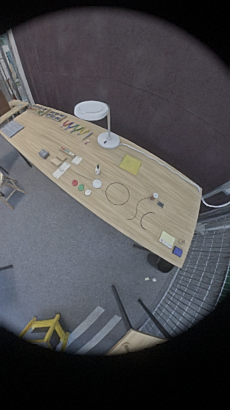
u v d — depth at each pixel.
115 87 0.700
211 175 0.675
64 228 1.214
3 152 1.748
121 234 1.200
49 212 1.292
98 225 1.245
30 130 0.860
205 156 0.626
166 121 0.669
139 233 0.511
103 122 1.073
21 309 0.677
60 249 1.099
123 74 0.581
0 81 1.530
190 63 0.296
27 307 0.707
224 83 0.247
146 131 0.847
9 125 0.904
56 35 0.468
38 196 1.381
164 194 0.611
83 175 0.647
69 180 0.639
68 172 0.663
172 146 0.786
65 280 0.934
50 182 1.482
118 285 0.922
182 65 0.331
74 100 1.031
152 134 0.832
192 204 0.580
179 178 0.668
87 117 0.378
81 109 0.388
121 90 0.694
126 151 0.754
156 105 0.626
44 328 0.511
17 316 0.612
